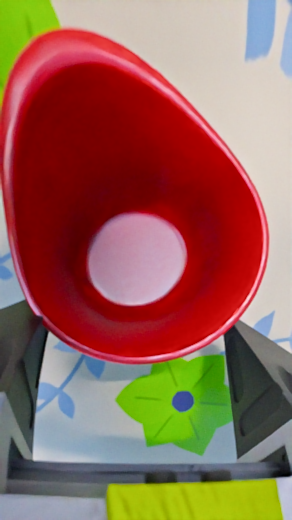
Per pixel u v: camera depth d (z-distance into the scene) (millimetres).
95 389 148
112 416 156
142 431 165
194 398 167
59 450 153
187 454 180
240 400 109
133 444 166
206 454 184
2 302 114
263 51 111
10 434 53
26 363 64
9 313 72
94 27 95
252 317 160
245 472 81
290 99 119
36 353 75
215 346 160
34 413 80
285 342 172
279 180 131
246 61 110
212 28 104
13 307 75
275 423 87
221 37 105
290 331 170
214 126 113
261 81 113
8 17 91
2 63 92
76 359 139
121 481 65
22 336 65
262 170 127
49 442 149
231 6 105
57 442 151
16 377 58
